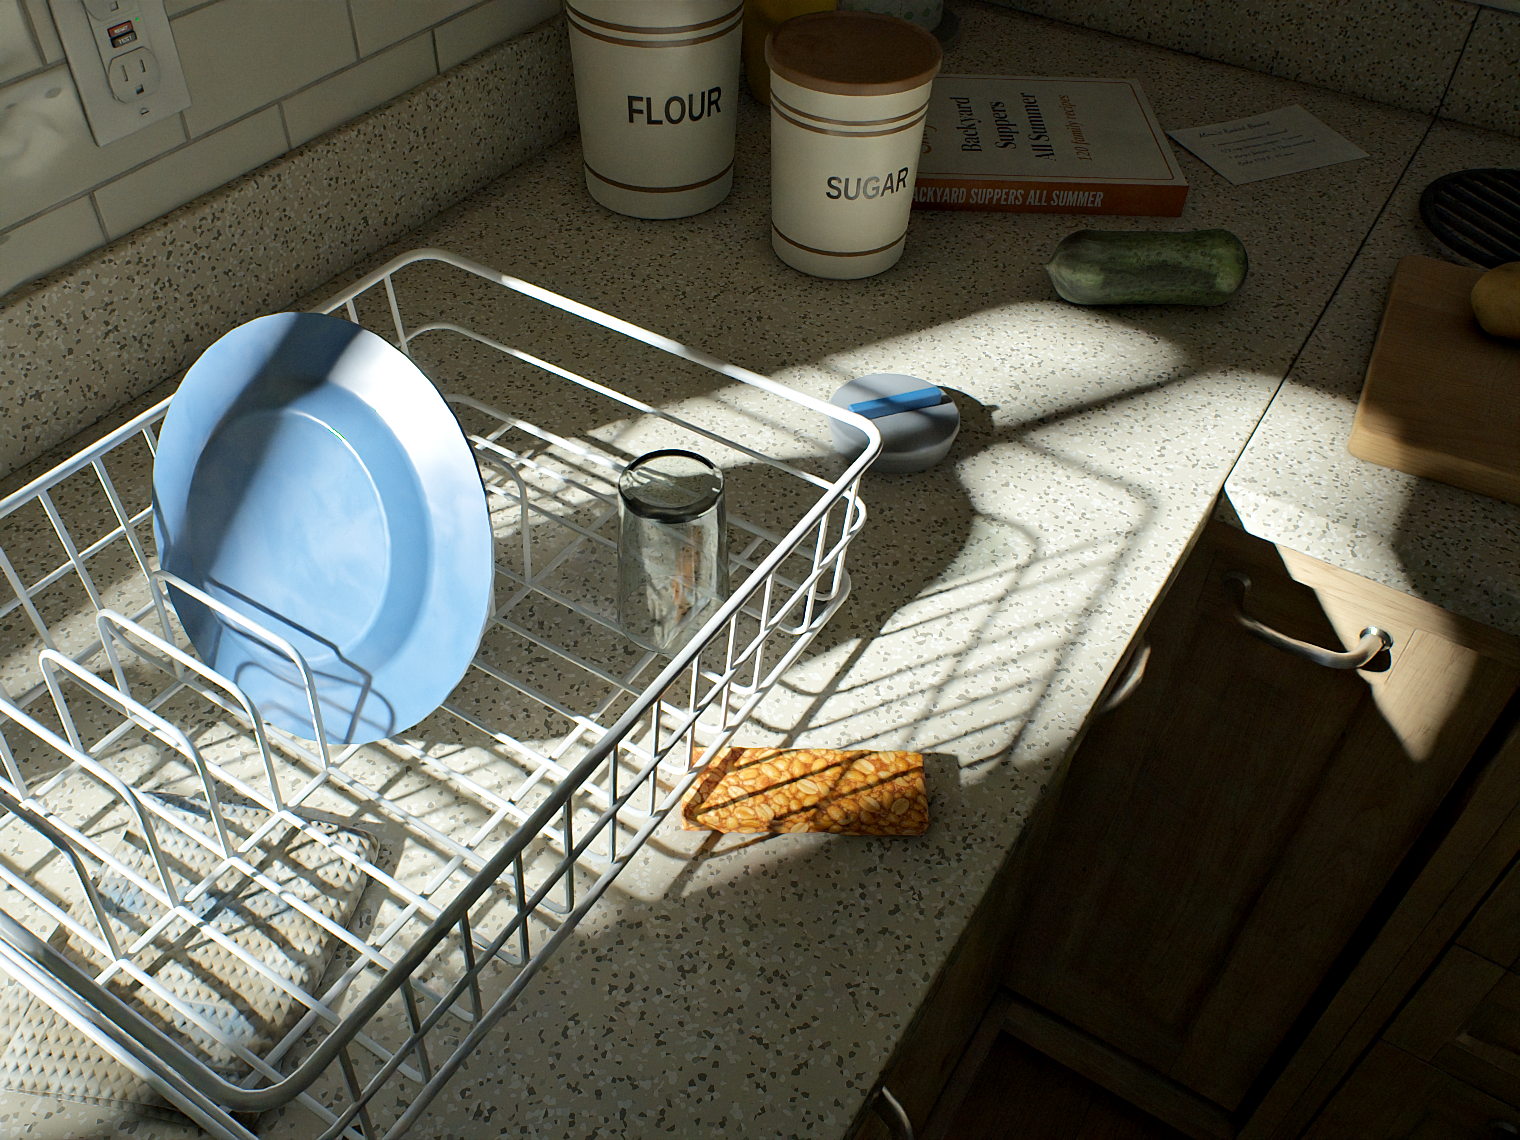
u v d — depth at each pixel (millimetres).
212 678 564
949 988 843
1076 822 1172
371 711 609
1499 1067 1035
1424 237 1056
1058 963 1318
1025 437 856
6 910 591
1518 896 924
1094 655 720
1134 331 948
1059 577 763
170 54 790
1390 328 920
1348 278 1008
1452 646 857
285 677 622
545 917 595
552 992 569
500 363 900
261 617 612
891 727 680
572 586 747
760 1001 569
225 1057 533
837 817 622
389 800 639
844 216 944
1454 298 951
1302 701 954
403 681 597
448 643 584
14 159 738
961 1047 1314
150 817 612
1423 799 944
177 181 835
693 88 968
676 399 876
